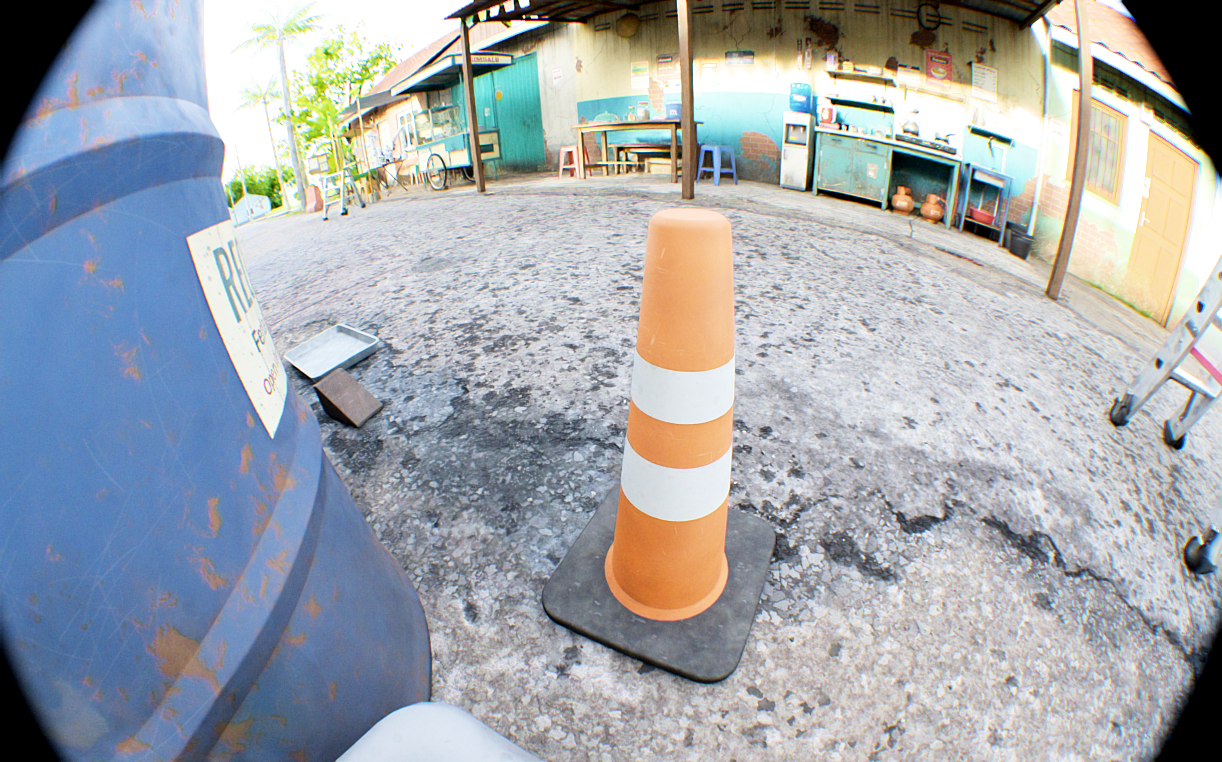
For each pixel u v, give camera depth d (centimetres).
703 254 26.6
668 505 38.2
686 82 256.9
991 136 246.3
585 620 47.7
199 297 17.3
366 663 30.4
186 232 15.4
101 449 9.6
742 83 400.1
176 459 14.8
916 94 279.8
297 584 23.7
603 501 63.8
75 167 5.2
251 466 21.6
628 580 47.6
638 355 33.6
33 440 5.5
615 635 45.9
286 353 115.9
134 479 11.6
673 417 33.3
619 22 425.2
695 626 46.1
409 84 491.7
